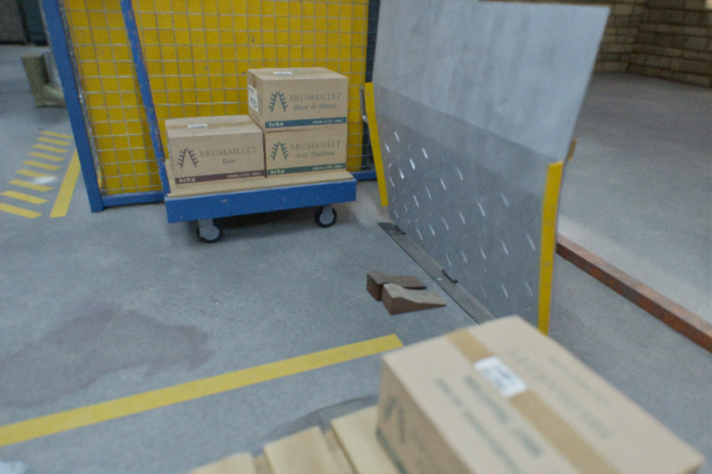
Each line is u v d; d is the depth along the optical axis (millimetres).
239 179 1846
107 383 1208
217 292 1589
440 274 1744
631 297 1640
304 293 1606
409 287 1622
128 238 1898
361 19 2272
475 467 570
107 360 1282
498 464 575
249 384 1224
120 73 1990
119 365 1267
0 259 1716
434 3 1384
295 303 1552
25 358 1275
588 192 2590
